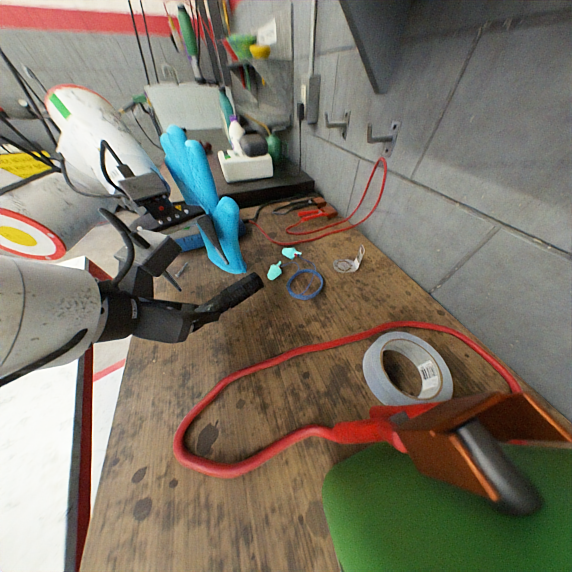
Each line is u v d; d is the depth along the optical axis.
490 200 0.295
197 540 0.185
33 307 0.103
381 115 0.429
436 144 0.342
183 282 0.416
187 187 0.315
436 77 0.314
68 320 0.116
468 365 0.296
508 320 0.317
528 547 0.051
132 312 0.164
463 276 0.364
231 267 0.421
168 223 0.272
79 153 0.246
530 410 0.066
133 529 0.189
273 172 0.779
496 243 0.303
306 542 0.184
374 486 0.120
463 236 0.344
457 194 0.334
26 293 0.102
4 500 0.244
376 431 0.120
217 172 0.778
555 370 0.281
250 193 0.665
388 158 0.444
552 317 0.268
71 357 0.126
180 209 0.281
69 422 0.299
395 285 0.410
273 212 0.610
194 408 0.248
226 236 0.340
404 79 0.361
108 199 0.305
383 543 0.076
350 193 0.615
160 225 0.266
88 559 0.177
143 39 1.871
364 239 0.526
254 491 0.206
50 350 0.112
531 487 0.061
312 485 0.209
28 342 0.102
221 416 0.252
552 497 0.061
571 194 0.224
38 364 0.106
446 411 0.081
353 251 0.489
